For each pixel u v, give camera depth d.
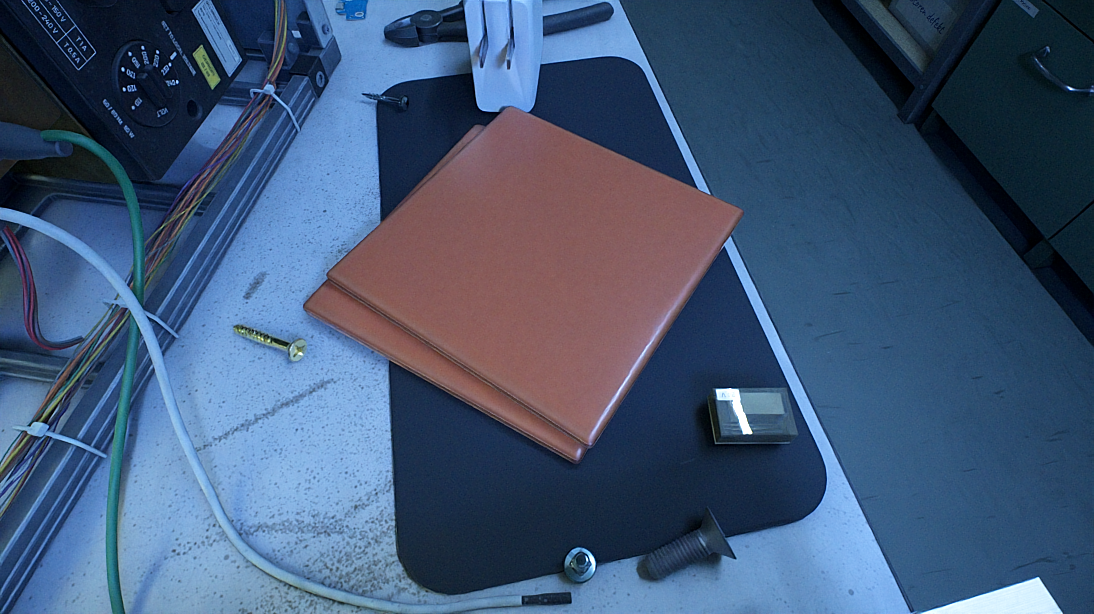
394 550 0.216
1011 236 1.318
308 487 0.229
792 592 0.207
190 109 0.273
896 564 0.944
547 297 0.257
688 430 0.238
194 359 0.261
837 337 1.177
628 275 0.264
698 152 1.477
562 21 0.390
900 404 1.096
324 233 0.301
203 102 0.269
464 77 0.367
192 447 0.216
